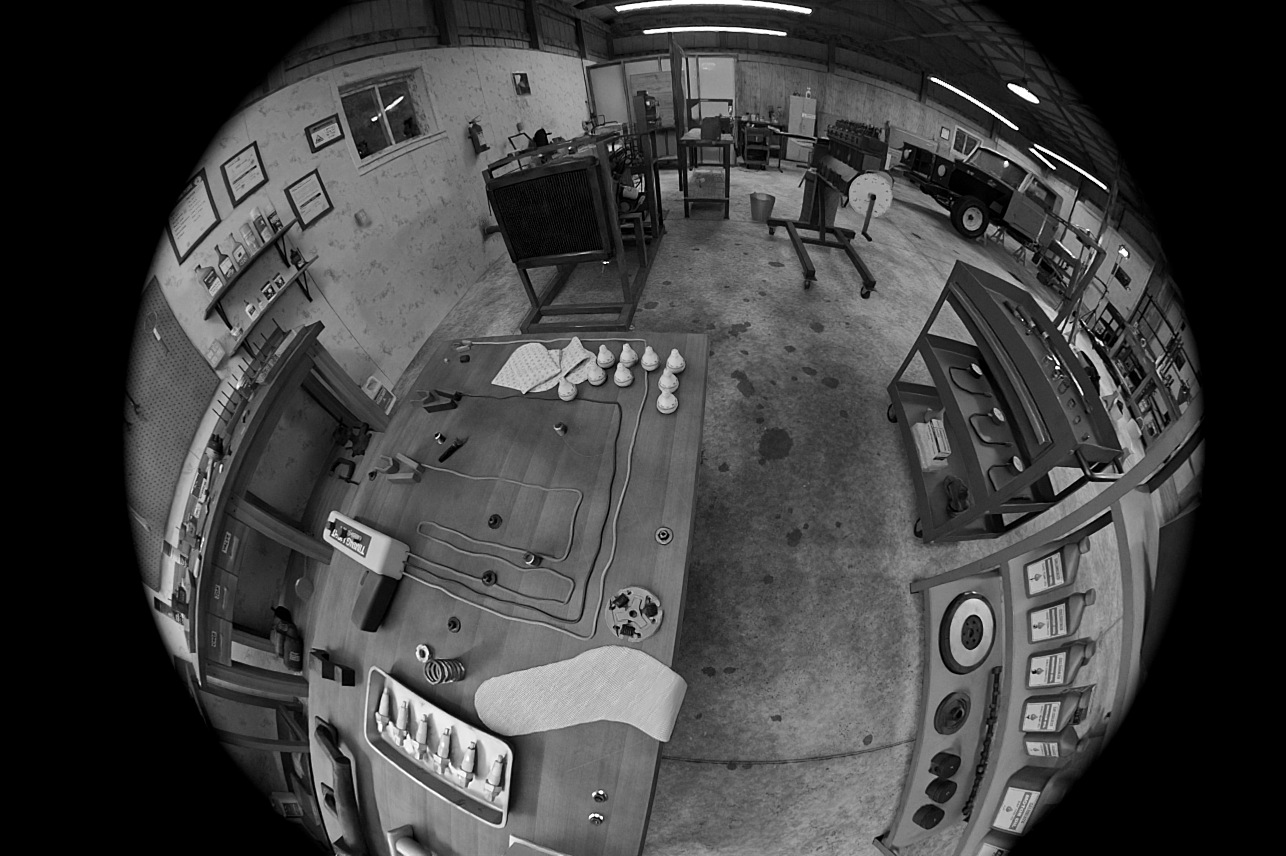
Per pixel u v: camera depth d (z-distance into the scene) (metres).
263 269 0.601
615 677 0.292
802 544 1.107
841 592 0.987
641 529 0.392
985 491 0.635
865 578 1.000
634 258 2.386
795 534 1.131
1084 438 0.353
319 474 1.214
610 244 1.479
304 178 0.587
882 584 0.975
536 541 0.390
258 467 0.773
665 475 0.430
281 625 0.627
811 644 0.902
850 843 0.359
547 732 0.254
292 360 0.700
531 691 0.281
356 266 1.271
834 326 1.771
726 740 0.746
